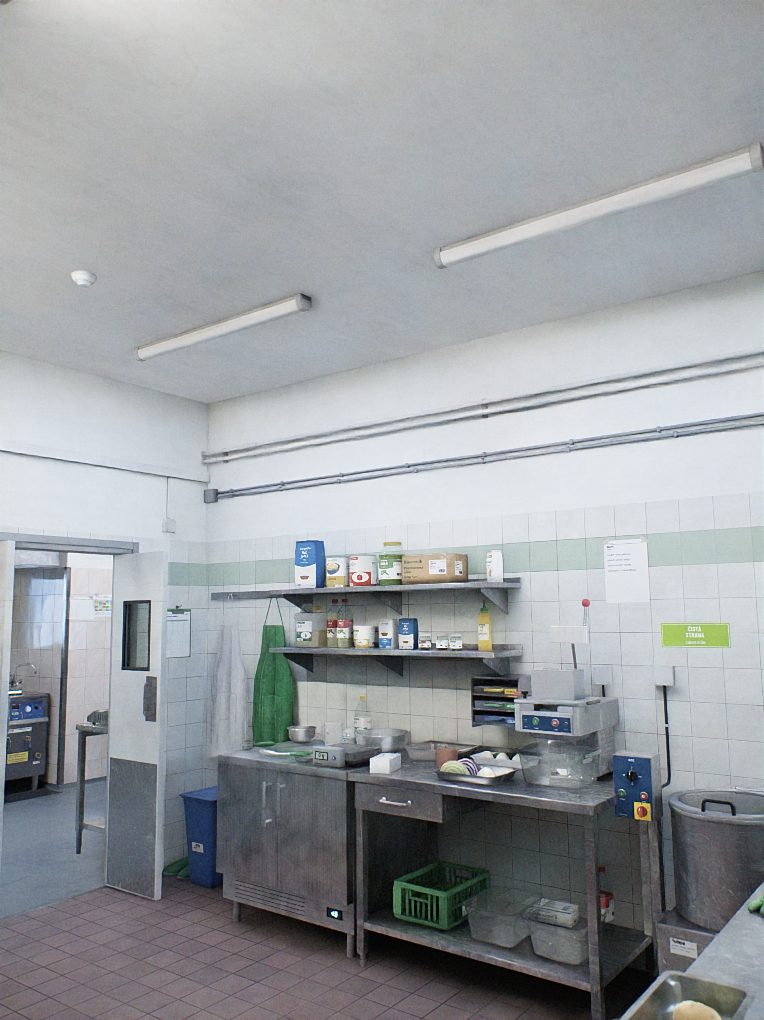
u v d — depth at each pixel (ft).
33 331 14.154
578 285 12.434
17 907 15.070
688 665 12.047
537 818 13.241
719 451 12.077
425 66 7.419
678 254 11.393
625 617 12.679
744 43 7.167
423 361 15.484
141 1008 11.125
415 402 15.507
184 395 18.361
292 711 16.472
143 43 7.080
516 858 13.396
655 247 11.166
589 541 13.148
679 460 12.418
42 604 26.952
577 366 13.572
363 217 10.227
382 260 11.476
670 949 10.115
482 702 13.229
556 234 10.748
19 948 13.196
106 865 16.205
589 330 13.503
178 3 6.623
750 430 11.844
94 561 27.123
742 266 11.816
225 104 7.937
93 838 19.721
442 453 15.029
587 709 11.344
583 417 13.423
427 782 11.858
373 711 15.409
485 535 14.309
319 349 15.289
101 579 27.263
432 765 13.182
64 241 10.785
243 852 13.894
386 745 14.037
